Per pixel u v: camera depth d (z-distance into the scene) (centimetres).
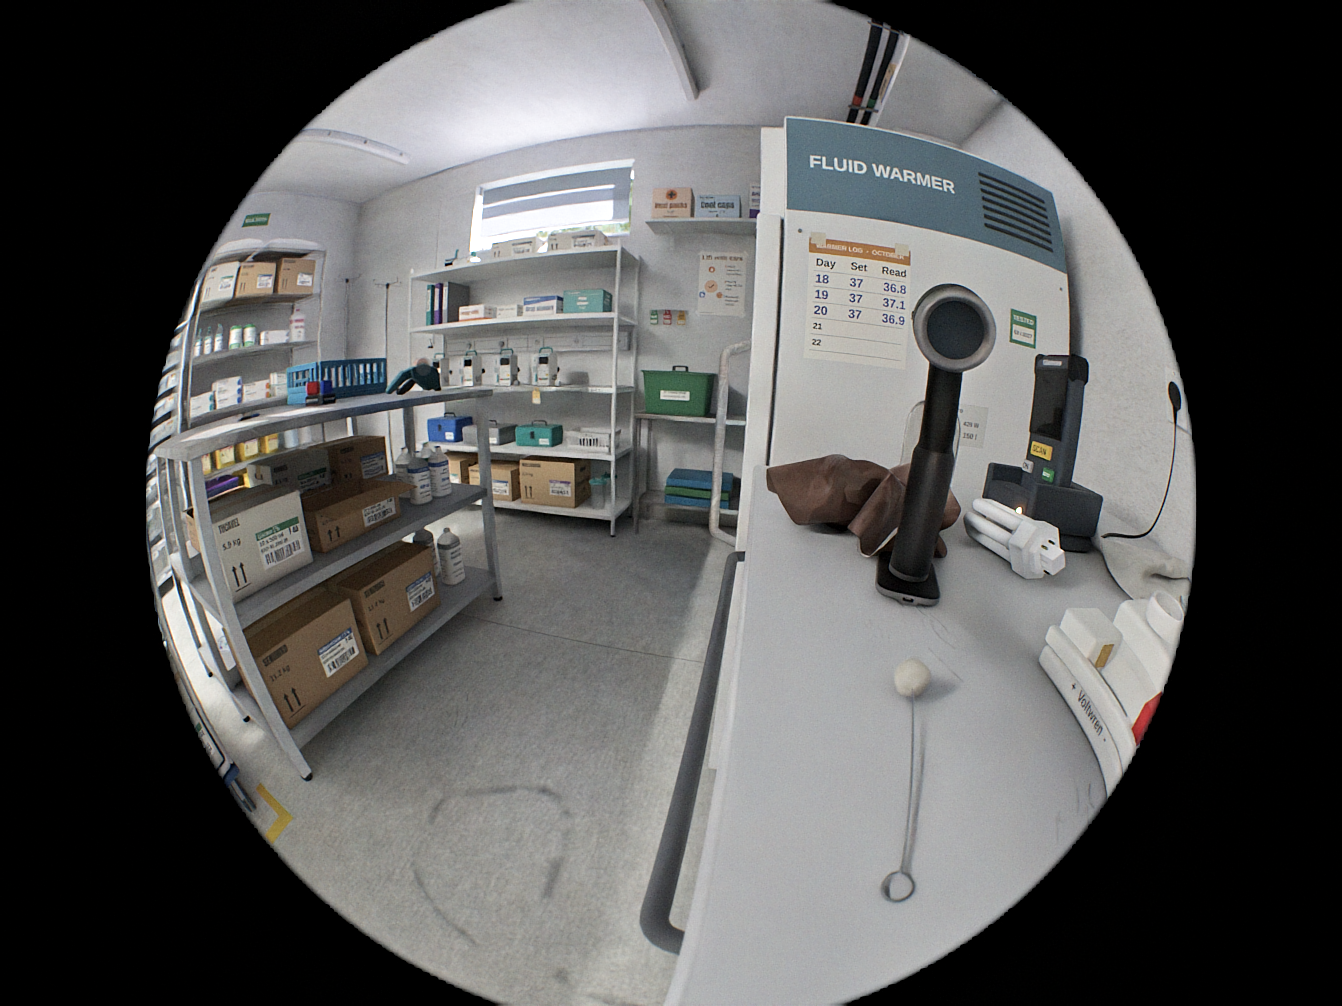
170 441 66.4
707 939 7.2
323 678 96.4
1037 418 35.2
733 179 235.1
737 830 10.6
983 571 28.2
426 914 54.1
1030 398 58.6
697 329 269.7
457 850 75.0
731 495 296.9
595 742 116.7
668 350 277.3
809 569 28.5
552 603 192.6
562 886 71.4
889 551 29.7
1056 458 32.0
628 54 143.3
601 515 271.6
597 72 160.3
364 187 250.7
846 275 60.4
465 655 149.7
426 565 147.7
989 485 40.7
